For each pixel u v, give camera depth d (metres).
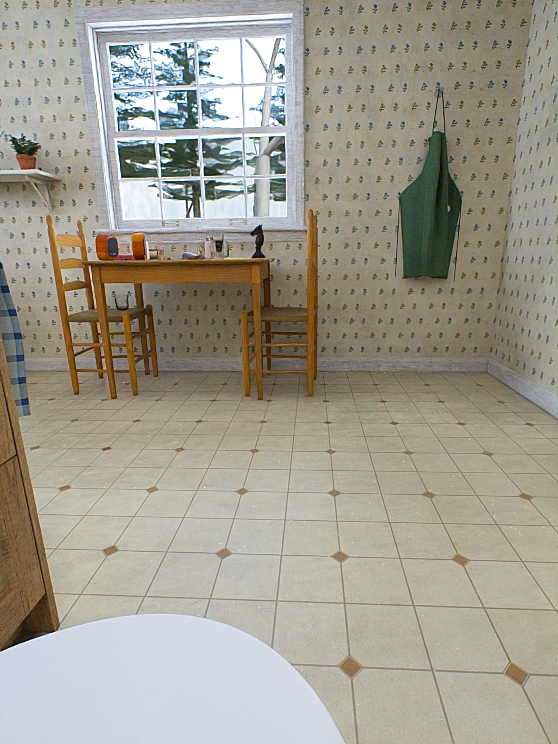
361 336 2.778
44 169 2.603
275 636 0.863
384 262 2.641
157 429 1.916
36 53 2.432
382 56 2.341
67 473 1.533
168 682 0.318
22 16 2.386
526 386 2.269
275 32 2.434
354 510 1.286
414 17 2.284
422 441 1.755
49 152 2.575
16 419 0.760
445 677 0.775
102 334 2.233
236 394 2.389
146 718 0.293
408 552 1.101
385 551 1.106
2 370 0.725
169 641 0.352
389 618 0.902
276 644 0.845
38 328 2.887
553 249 2.042
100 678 0.321
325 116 2.438
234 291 2.743
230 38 2.460
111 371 2.291
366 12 2.290
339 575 1.025
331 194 2.550
